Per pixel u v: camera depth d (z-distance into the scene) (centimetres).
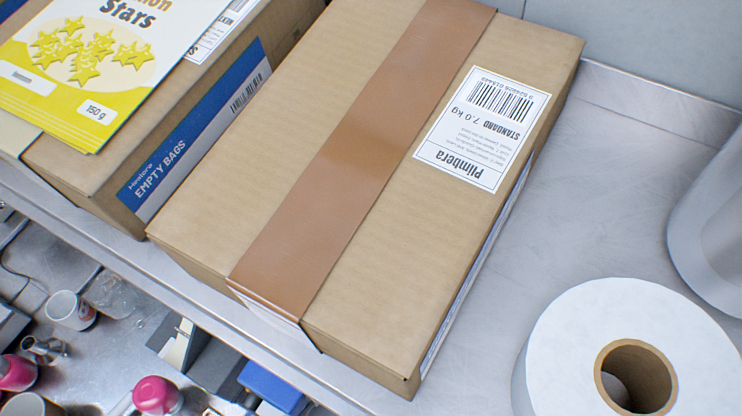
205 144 40.7
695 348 26.7
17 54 39.1
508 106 33.5
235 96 41.4
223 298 36.8
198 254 30.7
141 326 134.8
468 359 33.5
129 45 38.5
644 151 39.3
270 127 34.5
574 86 41.2
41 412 126.0
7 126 36.2
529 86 34.1
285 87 36.0
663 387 27.0
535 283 35.4
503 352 33.5
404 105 34.2
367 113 34.2
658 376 27.5
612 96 40.0
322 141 33.7
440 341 31.8
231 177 33.0
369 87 35.2
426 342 27.3
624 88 38.8
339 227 30.6
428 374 33.3
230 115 41.9
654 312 27.7
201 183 32.9
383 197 31.4
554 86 34.1
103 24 39.8
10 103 36.9
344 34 37.8
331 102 35.1
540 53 35.5
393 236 30.2
